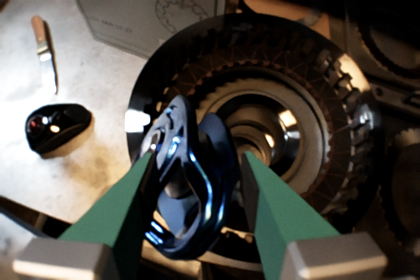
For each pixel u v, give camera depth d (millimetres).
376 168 213
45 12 483
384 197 326
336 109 260
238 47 280
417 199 328
